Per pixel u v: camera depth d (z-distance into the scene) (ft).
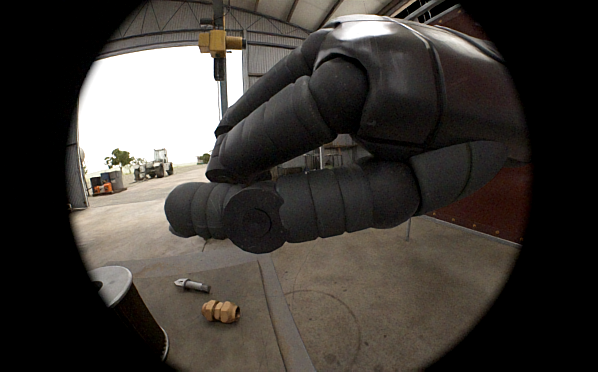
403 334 1.758
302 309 2.595
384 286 2.887
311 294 2.957
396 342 1.660
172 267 1.234
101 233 5.128
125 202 11.362
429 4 2.430
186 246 4.906
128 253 4.032
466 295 2.009
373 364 1.414
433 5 2.396
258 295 0.964
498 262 2.380
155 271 1.139
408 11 8.679
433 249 3.715
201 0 10.564
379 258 3.846
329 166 15.722
